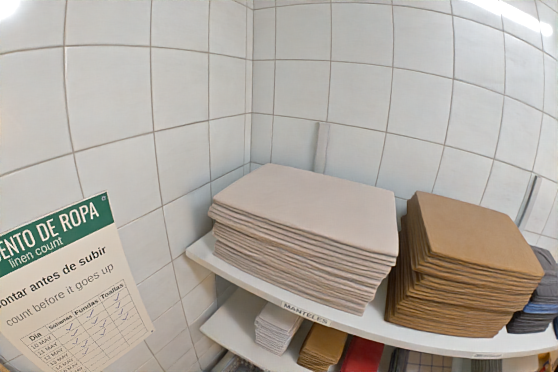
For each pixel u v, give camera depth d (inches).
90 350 12.05
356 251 10.89
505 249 6.42
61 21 8.01
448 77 12.91
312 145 22.64
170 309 20.38
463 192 14.17
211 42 17.88
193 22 15.66
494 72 9.58
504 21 6.82
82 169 11.40
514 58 7.45
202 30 16.67
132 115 13.61
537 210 7.82
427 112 15.03
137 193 15.18
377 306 12.17
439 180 15.62
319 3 17.61
